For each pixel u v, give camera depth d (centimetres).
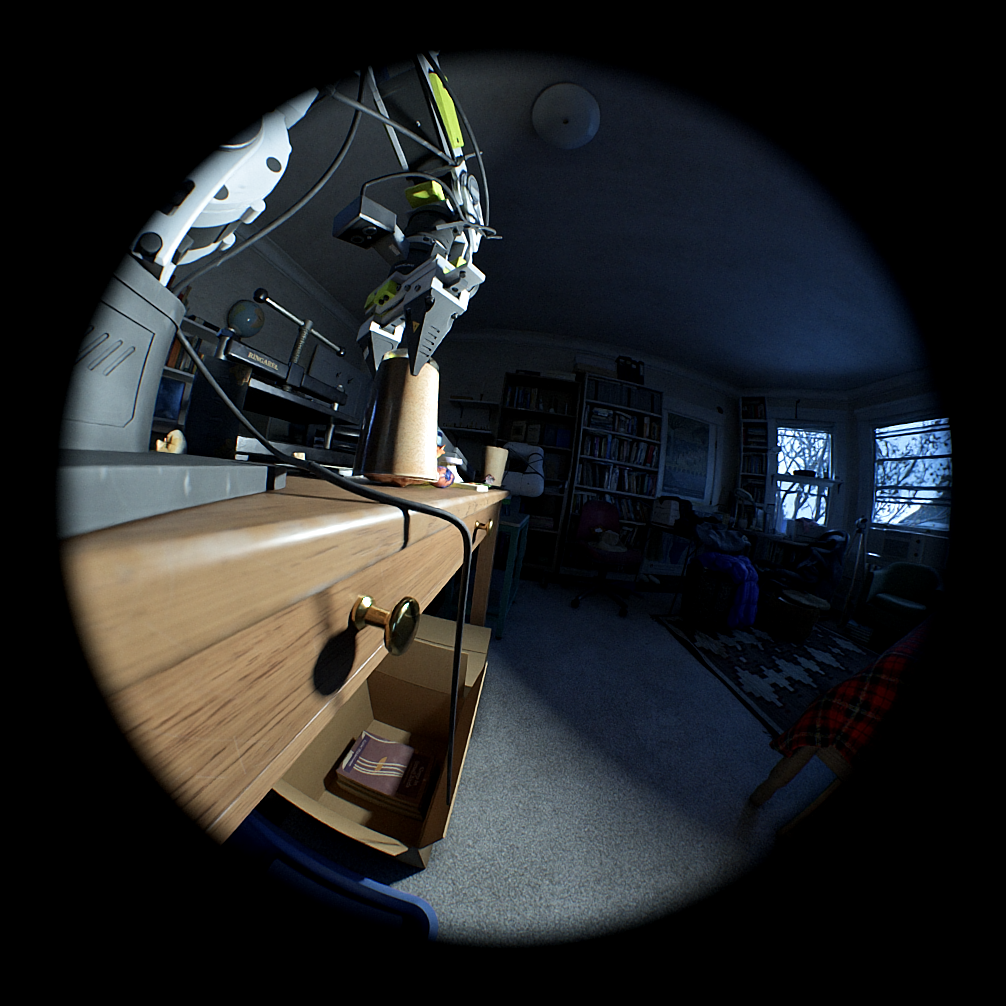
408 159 9.9
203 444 14.4
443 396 258.7
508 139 42.7
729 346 157.6
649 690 74.1
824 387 122.1
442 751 45.3
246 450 22.8
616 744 49.8
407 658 48.4
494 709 65.6
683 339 179.0
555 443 233.1
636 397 213.0
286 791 9.7
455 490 29.5
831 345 76.6
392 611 9.9
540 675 86.2
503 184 71.6
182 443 9.8
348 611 9.9
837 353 77.6
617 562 149.8
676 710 60.1
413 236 14.9
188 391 73.5
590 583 175.8
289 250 93.5
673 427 237.3
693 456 236.3
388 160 48.4
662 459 240.9
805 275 48.6
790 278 58.5
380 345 20.9
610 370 214.4
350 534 6.4
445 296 14.6
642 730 54.0
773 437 190.2
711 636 110.3
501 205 87.3
